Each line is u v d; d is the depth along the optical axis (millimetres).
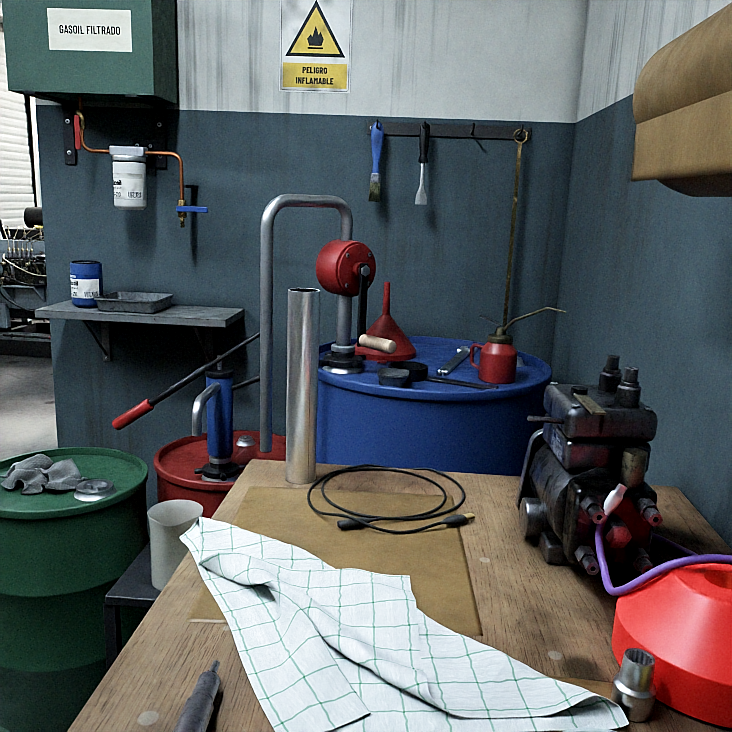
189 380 1682
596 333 1473
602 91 1539
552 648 603
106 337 2027
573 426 702
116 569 1608
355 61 1813
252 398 2041
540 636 620
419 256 1914
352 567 721
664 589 571
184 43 1834
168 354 2030
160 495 1762
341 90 1830
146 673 552
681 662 527
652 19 1212
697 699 520
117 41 1668
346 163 1872
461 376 1584
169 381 2048
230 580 686
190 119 1876
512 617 646
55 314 1828
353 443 1468
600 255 1477
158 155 1896
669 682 532
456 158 1849
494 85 1801
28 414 3943
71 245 1978
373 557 743
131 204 1798
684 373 977
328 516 834
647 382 1131
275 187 1900
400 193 1880
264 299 1415
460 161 1850
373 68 1814
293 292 870
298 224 1918
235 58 1833
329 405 1501
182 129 1884
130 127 1892
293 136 1867
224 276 1966
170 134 1889
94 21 1662
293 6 1793
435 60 1798
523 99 1804
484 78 1799
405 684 532
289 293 876
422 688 522
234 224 1931
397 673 541
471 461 1435
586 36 1734
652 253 1142
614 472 713
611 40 1486
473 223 1883
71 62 1687
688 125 603
